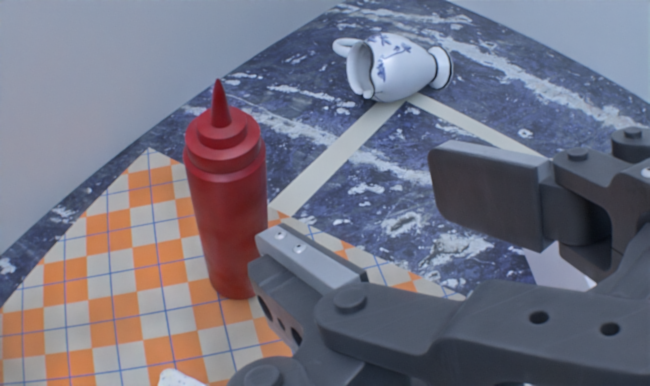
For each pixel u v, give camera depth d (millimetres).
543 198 106
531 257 463
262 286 96
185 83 561
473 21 785
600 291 62
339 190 511
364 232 479
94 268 417
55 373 344
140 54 473
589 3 668
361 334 67
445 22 769
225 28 572
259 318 406
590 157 98
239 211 325
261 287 95
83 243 433
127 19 432
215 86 275
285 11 660
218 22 554
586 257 98
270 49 669
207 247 362
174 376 298
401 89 564
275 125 566
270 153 537
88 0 377
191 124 308
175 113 567
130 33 445
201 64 569
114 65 448
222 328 396
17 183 400
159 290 412
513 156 112
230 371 372
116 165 506
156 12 461
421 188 523
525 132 603
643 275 60
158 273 423
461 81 660
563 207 101
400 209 501
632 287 59
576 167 95
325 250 94
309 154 541
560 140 601
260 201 336
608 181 86
